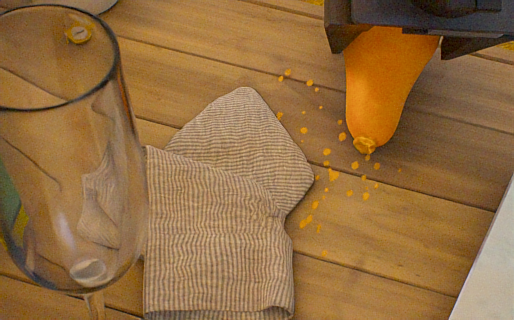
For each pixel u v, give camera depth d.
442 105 0.590
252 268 0.486
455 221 0.527
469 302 0.470
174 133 0.563
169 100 0.582
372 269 0.502
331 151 0.559
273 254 0.487
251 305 0.477
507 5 0.480
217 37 0.625
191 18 0.637
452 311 0.468
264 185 0.531
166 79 0.594
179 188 0.500
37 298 0.480
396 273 0.501
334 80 0.601
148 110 0.575
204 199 0.500
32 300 0.479
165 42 0.619
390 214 0.528
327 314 0.481
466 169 0.554
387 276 0.500
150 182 0.497
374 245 0.513
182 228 0.490
